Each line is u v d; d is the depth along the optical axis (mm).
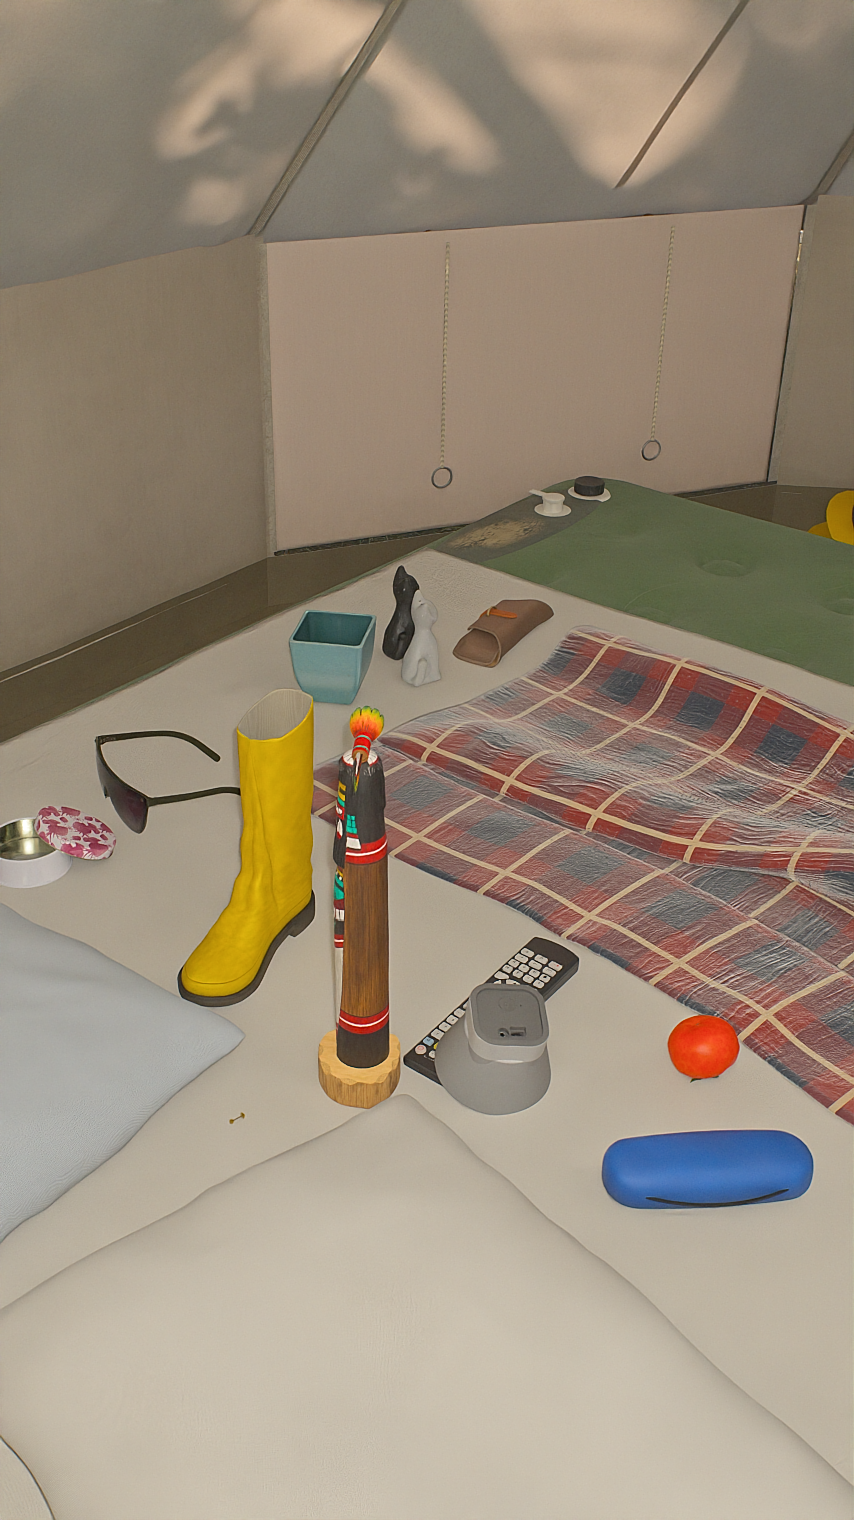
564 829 1560
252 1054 1275
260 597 2480
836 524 2409
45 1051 1137
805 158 2375
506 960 1388
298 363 2327
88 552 2142
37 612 2110
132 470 2156
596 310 2478
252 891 1352
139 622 2279
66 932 1413
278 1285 945
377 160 2085
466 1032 1210
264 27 1655
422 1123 1109
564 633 1973
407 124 2019
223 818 1584
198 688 1825
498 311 2413
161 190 1893
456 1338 921
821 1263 1093
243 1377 888
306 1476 841
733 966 1373
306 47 1758
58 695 2205
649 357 2560
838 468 2756
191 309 2151
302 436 2388
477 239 2341
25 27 1400
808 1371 1015
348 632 1816
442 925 1431
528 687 1831
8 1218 1054
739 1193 1116
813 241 2563
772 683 1860
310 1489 834
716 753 1697
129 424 2124
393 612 2015
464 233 2328
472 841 1540
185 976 1321
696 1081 1254
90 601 2181
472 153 2128
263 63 1736
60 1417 888
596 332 2498
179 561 2302
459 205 2264
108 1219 1119
